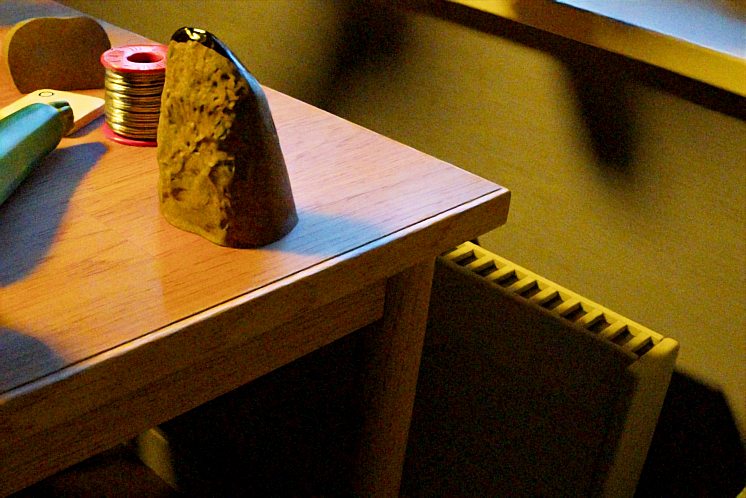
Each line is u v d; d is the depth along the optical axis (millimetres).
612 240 783
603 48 707
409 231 585
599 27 702
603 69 744
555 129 792
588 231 798
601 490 735
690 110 701
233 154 529
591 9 707
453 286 809
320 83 973
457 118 863
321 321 620
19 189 591
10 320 463
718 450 763
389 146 697
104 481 1421
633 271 777
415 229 588
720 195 703
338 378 929
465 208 620
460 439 835
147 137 667
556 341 747
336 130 717
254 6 1009
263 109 529
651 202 747
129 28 1184
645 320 782
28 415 421
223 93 521
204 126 530
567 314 767
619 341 737
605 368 720
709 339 743
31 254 521
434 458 865
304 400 977
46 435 487
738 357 728
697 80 661
